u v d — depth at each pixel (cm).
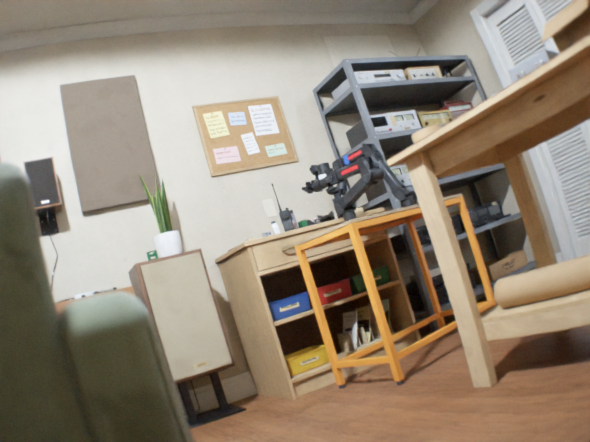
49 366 55.5
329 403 213.0
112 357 58.5
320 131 358.8
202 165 315.9
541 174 345.0
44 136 280.3
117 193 284.6
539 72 118.1
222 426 222.8
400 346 276.5
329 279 324.7
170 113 317.4
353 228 217.7
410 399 178.2
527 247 368.5
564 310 129.8
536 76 119.3
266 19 367.7
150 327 62.9
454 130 153.4
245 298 271.1
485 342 158.9
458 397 158.8
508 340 210.1
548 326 135.7
